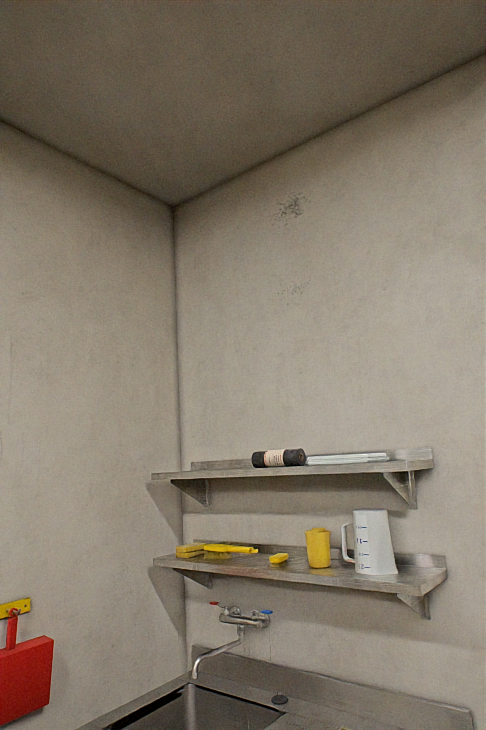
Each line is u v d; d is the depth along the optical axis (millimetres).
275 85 1904
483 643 1585
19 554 1791
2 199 1962
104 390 2198
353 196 2070
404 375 1847
